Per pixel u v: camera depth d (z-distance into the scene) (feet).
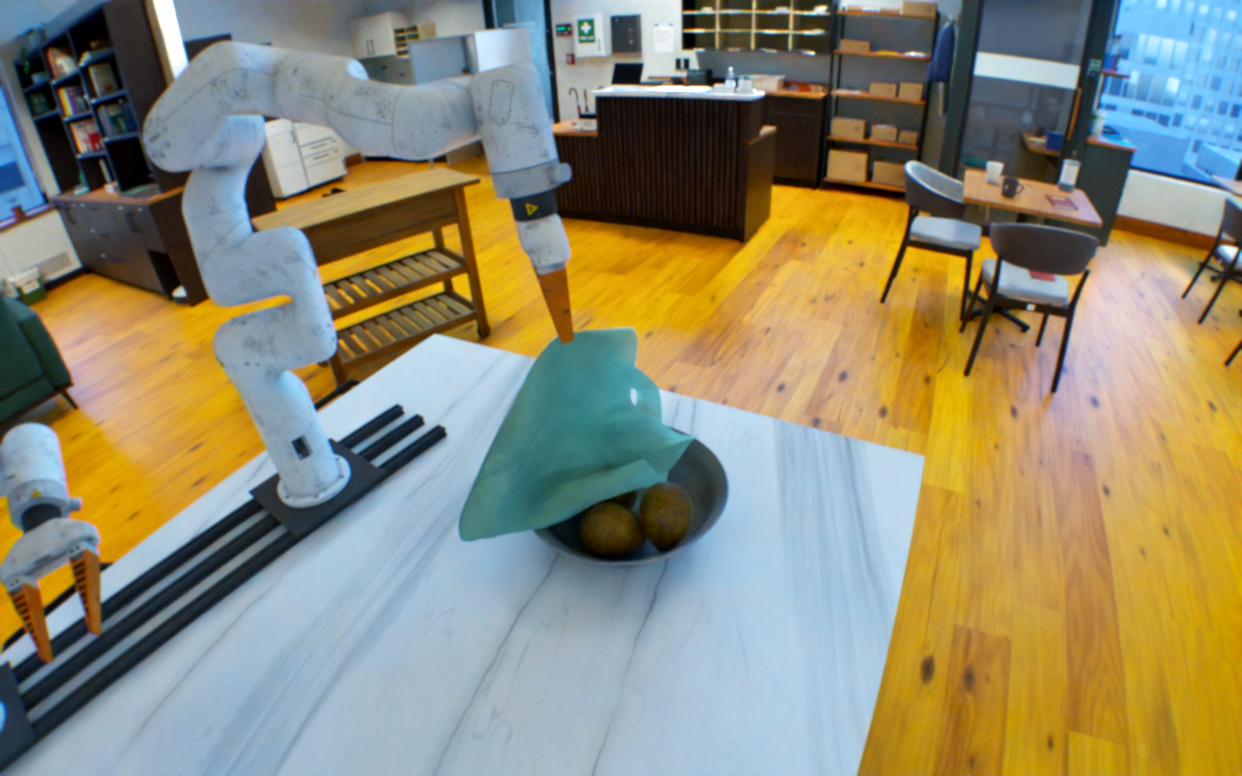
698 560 2.686
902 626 5.364
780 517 2.885
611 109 13.667
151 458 7.866
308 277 2.478
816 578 2.564
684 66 18.762
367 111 1.742
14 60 12.346
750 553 2.706
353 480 3.077
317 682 2.171
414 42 19.132
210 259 2.277
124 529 6.616
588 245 14.185
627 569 2.658
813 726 2.001
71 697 1.938
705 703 2.106
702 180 13.580
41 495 1.842
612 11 18.897
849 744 1.931
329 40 22.136
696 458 3.002
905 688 4.828
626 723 2.051
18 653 2.135
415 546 2.796
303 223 7.660
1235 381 8.527
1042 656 4.913
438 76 21.096
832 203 16.705
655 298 11.539
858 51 15.369
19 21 12.063
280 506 2.912
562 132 14.515
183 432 8.406
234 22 18.298
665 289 11.875
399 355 10.097
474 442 3.464
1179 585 5.333
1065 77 11.491
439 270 9.552
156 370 10.168
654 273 12.579
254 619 2.415
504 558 2.729
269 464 3.338
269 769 1.853
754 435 3.428
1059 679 4.693
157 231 11.446
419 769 1.897
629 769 1.906
